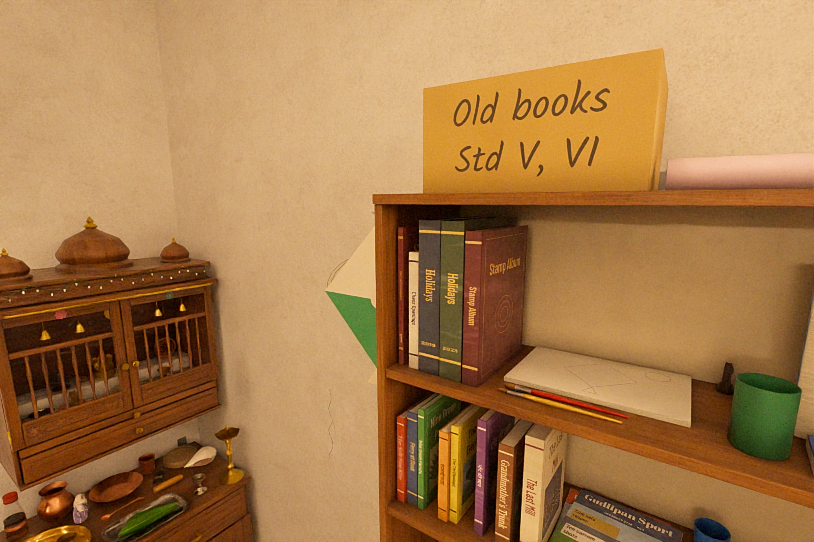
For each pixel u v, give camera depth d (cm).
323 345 133.5
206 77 148.3
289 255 136.5
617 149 53.7
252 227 145.9
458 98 64.5
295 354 142.7
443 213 90.7
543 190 59.6
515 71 85.6
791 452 52.8
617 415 61.5
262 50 129.1
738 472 48.9
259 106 133.9
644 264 76.6
